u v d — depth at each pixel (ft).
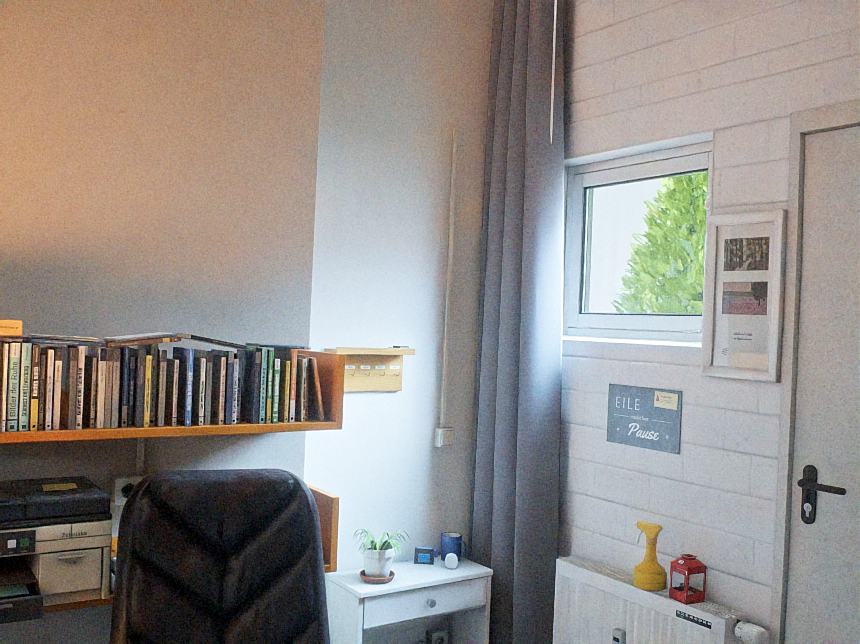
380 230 9.871
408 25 10.040
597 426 9.726
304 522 6.663
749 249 8.079
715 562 8.311
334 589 9.335
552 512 9.916
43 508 6.022
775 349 7.749
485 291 10.429
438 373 10.391
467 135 10.580
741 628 7.616
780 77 7.903
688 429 8.652
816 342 7.562
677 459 8.757
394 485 10.050
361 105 9.691
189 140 7.583
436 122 10.302
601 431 9.670
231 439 7.869
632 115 9.450
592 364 9.830
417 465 10.236
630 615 8.606
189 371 6.776
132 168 7.296
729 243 8.271
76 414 6.306
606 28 9.841
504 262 10.193
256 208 7.970
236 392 7.037
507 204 10.187
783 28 7.896
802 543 7.592
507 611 10.091
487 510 10.356
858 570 7.145
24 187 6.798
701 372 8.435
